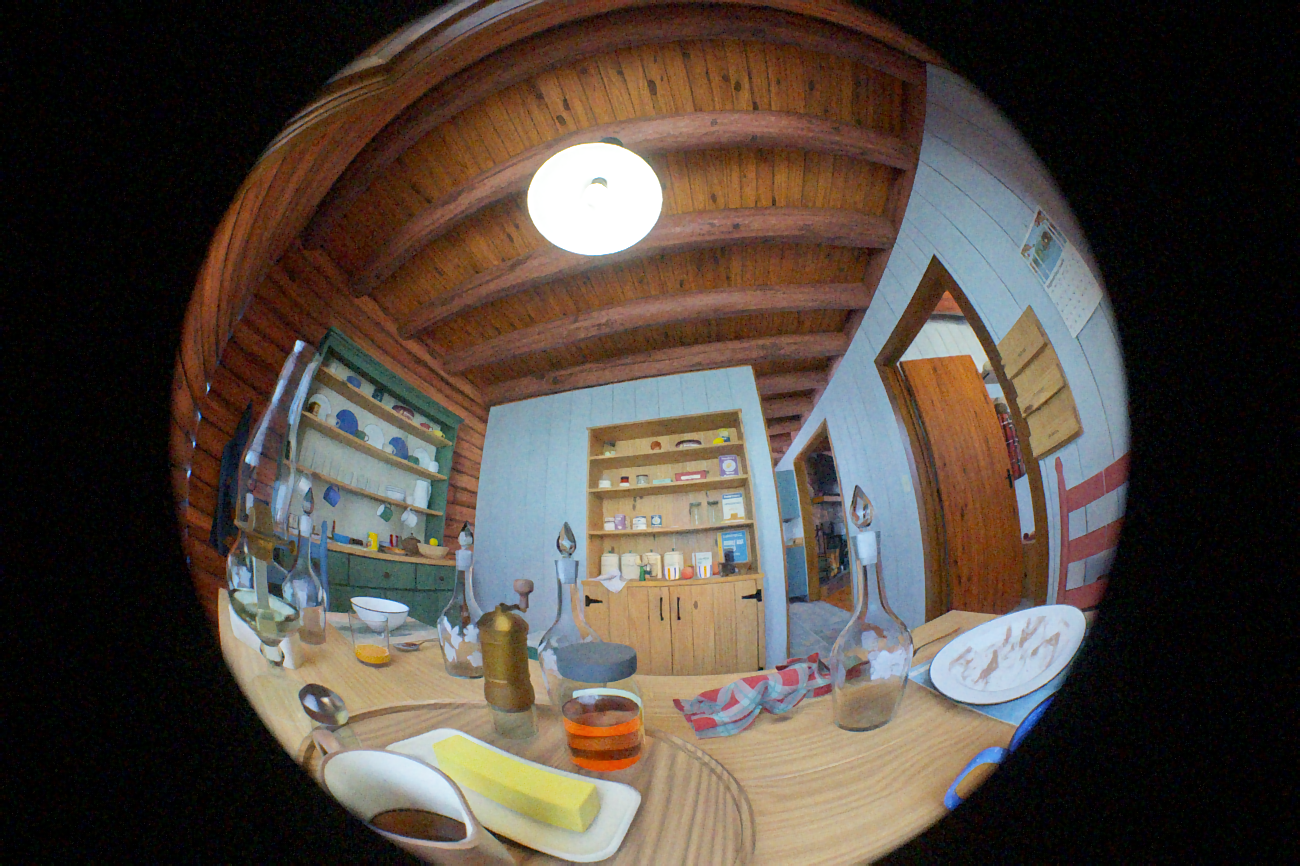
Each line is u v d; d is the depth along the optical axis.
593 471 2.147
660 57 0.494
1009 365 0.521
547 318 2.106
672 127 0.763
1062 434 0.254
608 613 1.622
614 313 1.922
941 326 1.706
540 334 2.021
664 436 2.353
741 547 1.846
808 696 0.259
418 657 0.338
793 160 0.965
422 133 0.538
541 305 1.973
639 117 0.765
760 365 2.799
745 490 2.025
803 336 2.224
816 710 0.223
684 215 1.295
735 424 2.196
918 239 0.903
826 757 0.127
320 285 0.894
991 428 1.162
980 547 0.983
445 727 0.141
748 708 0.238
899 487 1.589
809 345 2.197
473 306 1.634
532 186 0.521
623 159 0.503
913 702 0.143
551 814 0.061
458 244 1.347
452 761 0.079
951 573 1.036
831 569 3.766
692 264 1.718
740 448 2.009
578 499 2.321
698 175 1.133
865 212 1.150
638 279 1.830
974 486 1.132
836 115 0.625
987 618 0.198
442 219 0.996
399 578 1.139
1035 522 0.393
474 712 0.190
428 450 1.979
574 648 0.208
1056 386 0.269
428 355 2.045
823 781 0.094
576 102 0.705
